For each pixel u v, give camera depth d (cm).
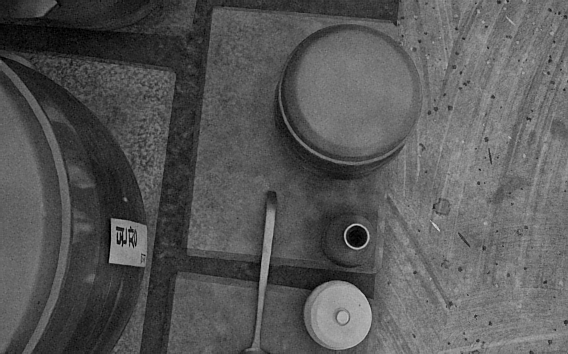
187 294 102.2
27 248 47.4
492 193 118.5
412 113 82.9
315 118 81.6
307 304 94.9
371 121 81.4
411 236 116.8
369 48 83.0
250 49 108.9
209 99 107.3
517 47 123.1
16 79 52.2
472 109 120.9
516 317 115.0
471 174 118.9
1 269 46.4
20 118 49.5
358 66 82.6
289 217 104.6
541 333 114.7
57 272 49.8
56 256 49.7
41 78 64.0
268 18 109.9
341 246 95.3
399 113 82.1
